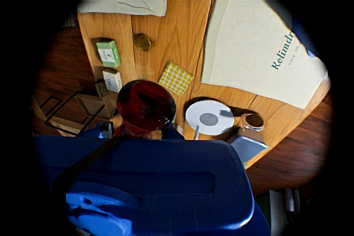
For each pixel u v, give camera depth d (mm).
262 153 620
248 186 82
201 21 315
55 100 2294
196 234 63
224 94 449
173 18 325
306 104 386
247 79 390
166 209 67
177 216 64
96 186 61
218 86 433
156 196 73
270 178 2315
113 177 85
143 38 368
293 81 352
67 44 1342
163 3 278
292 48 296
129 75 490
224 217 65
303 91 362
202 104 481
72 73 1662
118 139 113
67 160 89
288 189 2444
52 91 2106
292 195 2354
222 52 355
